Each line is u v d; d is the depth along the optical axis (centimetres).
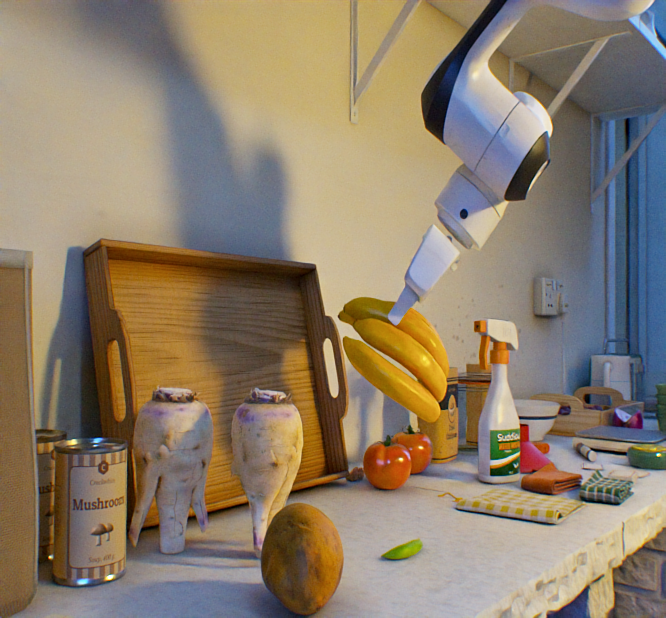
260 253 127.4
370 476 121.9
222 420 112.3
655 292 366.4
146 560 84.6
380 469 120.8
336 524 101.1
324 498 116.5
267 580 68.4
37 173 95.1
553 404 184.8
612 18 87.1
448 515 106.7
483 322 128.0
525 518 103.7
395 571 81.8
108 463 77.2
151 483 84.9
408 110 165.0
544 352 224.6
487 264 195.0
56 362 97.0
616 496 113.6
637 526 109.6
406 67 164.5
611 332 269.2
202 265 114.7
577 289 246.9
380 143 156.3
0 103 91.3
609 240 268.6
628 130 375.4
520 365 210.9
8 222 92.0
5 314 67.3
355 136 149.3
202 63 117.3
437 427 147.4
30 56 94.4
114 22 104.4
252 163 126.0
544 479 121.4
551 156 229.9
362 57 151.4
